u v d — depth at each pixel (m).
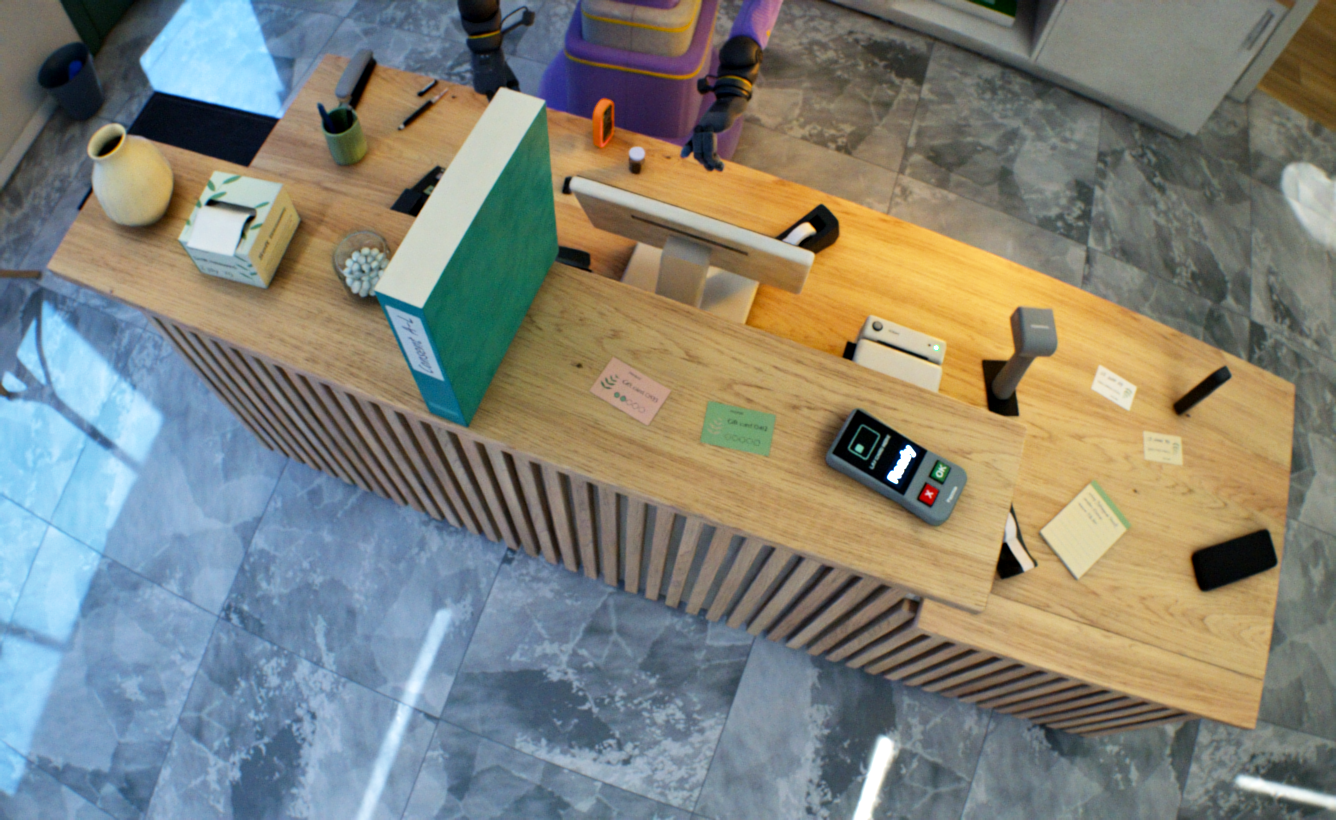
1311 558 2.317
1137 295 2.580
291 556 2.165
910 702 2.134
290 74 2.689
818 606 1.744
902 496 1.145
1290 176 2.830
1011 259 2.587
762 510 1.156
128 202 1.161
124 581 2.103
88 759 1.929
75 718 1.962
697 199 1.712
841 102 2.748
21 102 2.449
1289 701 2.162
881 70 2.810
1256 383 1.660
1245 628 1.479
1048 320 1.450
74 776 1.908
